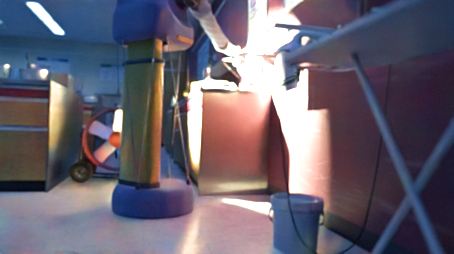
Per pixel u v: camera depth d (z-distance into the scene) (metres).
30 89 2.839
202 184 2.974
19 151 2.822
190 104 3.678
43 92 2.861
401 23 0.856
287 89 2.299
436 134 1.351
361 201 1.796
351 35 0.978
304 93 2.482
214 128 2.997
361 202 1.796
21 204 2.451
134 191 2.215
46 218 2.120
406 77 1.517
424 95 1.416
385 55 1.217
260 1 3.491
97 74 9.522
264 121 3.098
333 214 2.046
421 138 1.423
